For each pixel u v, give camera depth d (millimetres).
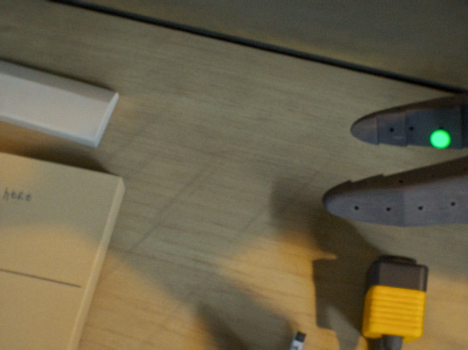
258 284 589
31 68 656
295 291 587
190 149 628
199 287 589
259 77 650
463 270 590
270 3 618
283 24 635
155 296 587
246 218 607
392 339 531
